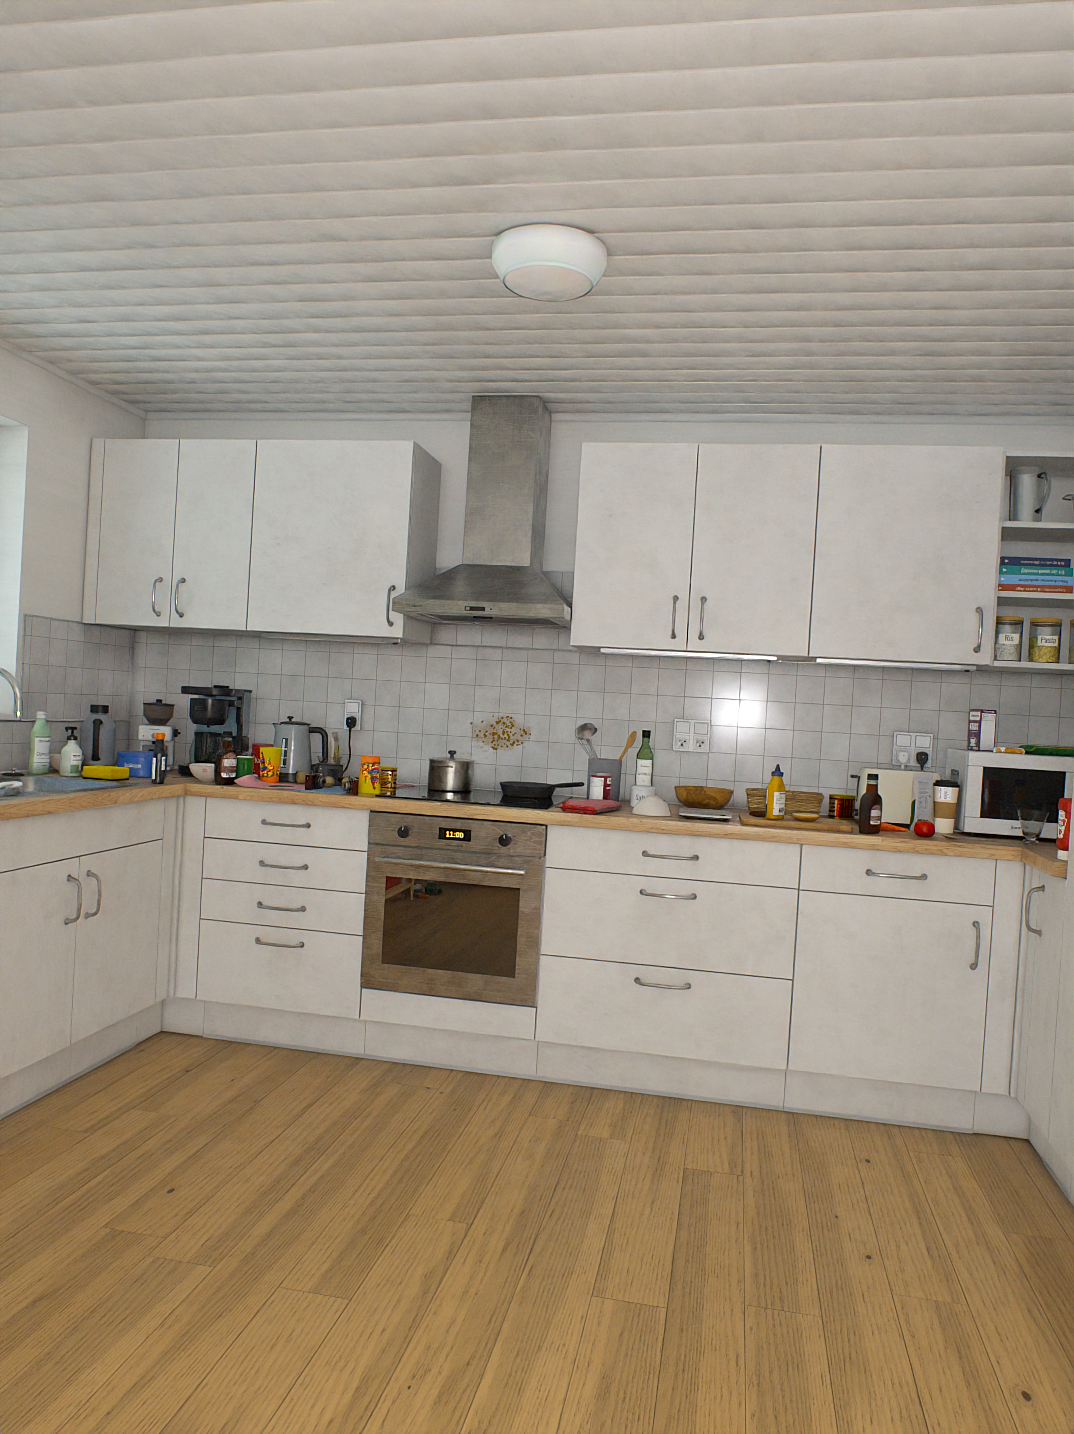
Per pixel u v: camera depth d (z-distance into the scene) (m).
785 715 3.738
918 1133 3.120
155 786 3.352
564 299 2.558
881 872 3.127
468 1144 2.865
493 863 3.330
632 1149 2.894
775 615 3.407
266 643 4.114
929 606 3.316
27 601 3.587
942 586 3.309
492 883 3.331
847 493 3.363
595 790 3.581
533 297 2.554
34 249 2.642
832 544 3.372
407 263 2.608
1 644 3.558
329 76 1.830
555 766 3.897
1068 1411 1.859
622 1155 2.851
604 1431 1.746
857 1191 2.709
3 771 3.506
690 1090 3.301
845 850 3.146
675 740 3.799
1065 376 3.141
